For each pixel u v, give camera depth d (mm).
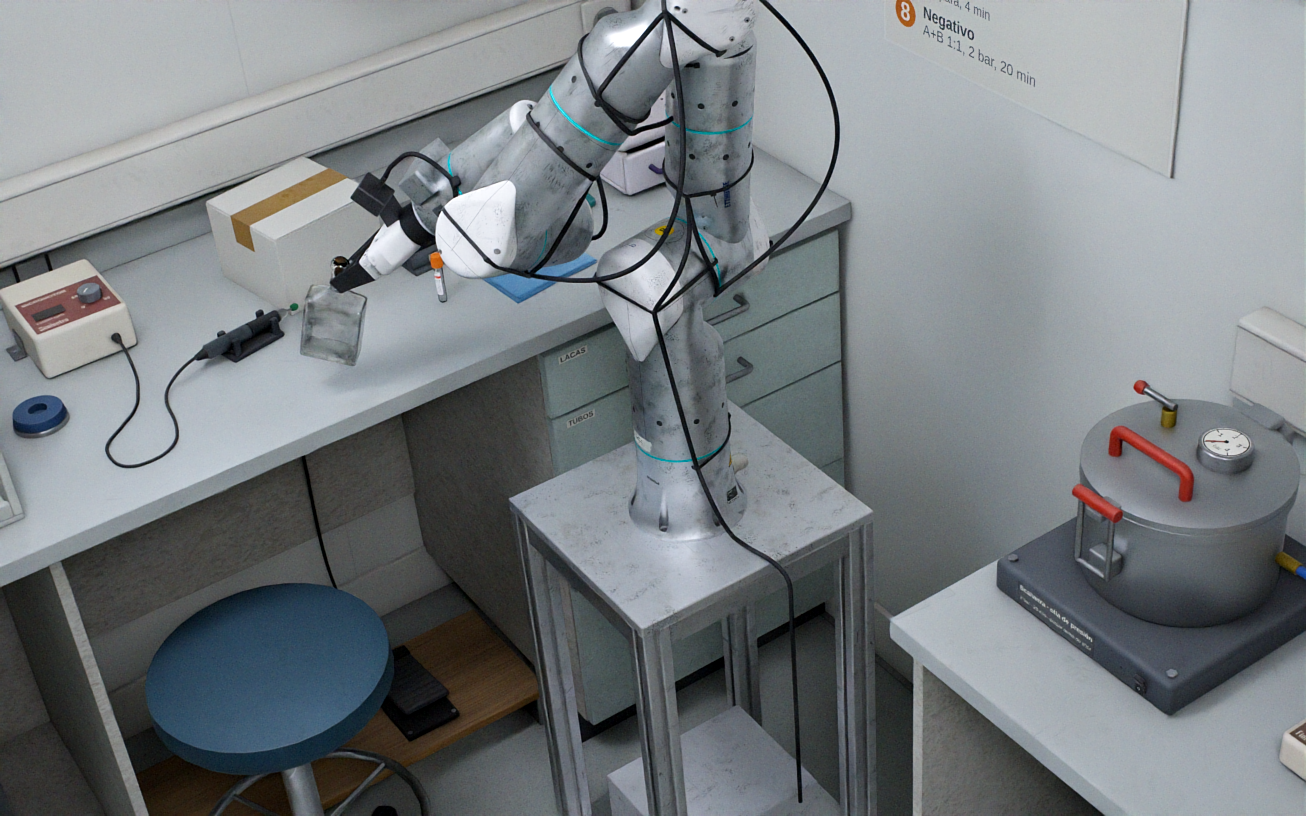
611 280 2290
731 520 2489
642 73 2053
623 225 2909
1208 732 1968
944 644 2106
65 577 2458
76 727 2932
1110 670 2040
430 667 3325
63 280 2762
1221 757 1939
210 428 2559
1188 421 2066
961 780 2361
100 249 2902
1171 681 1969
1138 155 2328
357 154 3083
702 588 2399
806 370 3055
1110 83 2320
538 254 2227
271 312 2723
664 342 2308
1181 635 2022
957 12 2514
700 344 2327
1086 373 2592
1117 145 2353
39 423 2564
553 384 2759
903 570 3222
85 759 3008
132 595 3226
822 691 3330
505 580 3249
